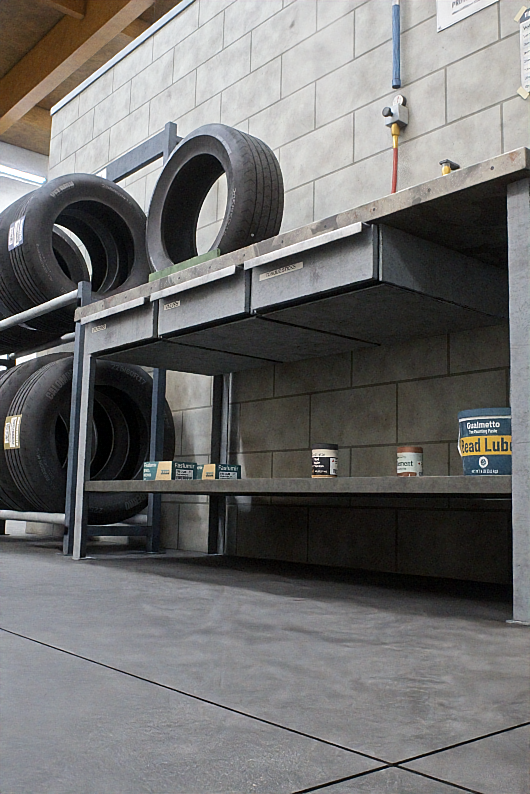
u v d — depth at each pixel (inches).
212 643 45.14
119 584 75.76
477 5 96.24
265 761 24.47
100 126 172.41
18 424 116.77
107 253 146.52
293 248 74.68
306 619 55.66
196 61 144.88
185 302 90.28
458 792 22.07
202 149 108.55
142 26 307.30
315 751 25.60
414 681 36.38
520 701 32.86
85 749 25.14
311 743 26.47
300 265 75.68
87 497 108.90
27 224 125.82
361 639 47.73
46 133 406.56
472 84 95.81
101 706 30.53
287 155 121.77
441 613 60.38
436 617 58.10
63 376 119.99
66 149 184.88
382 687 35.03
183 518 133.12
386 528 99.23
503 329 89.10
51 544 139.23
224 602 64.13
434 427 95.12
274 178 103.04
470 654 43.45
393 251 69.76
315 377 111.94
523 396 57.04
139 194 155.91
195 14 146.92
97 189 134.34
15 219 129.49
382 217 67.74
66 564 97.29
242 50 133.95
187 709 30.48
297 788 22.16
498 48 93.34
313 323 84.35
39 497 117.98
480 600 69.54
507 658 42.45
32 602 60.68
